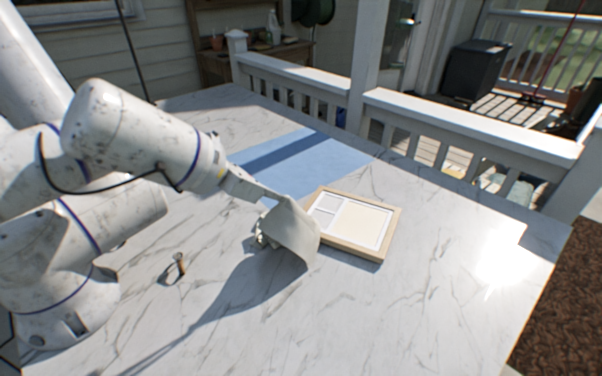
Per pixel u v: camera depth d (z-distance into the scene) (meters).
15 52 0.558
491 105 3.659
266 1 2.581
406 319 0.674
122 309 0.695
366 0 1.184
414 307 0.697
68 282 0.585
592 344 1.383
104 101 0.329
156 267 0.790
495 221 0.926
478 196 1.024
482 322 0.668
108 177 0.616
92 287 0.644
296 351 0.620
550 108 3.580
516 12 3.533
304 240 0.725
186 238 0.873
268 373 0.587
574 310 1.518
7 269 0.498
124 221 0.631
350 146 1.302
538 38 3.532
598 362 1.322
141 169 0.385
